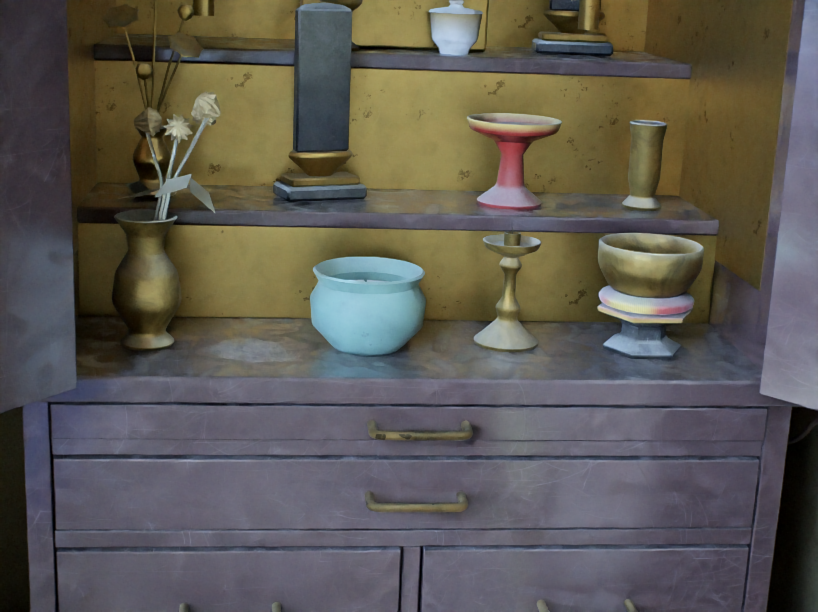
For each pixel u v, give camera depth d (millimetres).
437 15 1317
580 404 1093
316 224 1211
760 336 1141
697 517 1140
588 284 1256
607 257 1140
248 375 1064
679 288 1135
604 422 1103
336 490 1101
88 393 1049
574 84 1334
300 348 1143
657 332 1162
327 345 1155
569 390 1088
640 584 1152
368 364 1106
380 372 1086
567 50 1398
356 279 1185
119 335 1159
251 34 1468
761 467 1135
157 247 1105
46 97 924
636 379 1095
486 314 1255
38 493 1077
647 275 1119
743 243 1183
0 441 1611
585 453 1117
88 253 1202
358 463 1096
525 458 1114
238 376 1061
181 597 1113
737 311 1199
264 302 1230
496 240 1177
